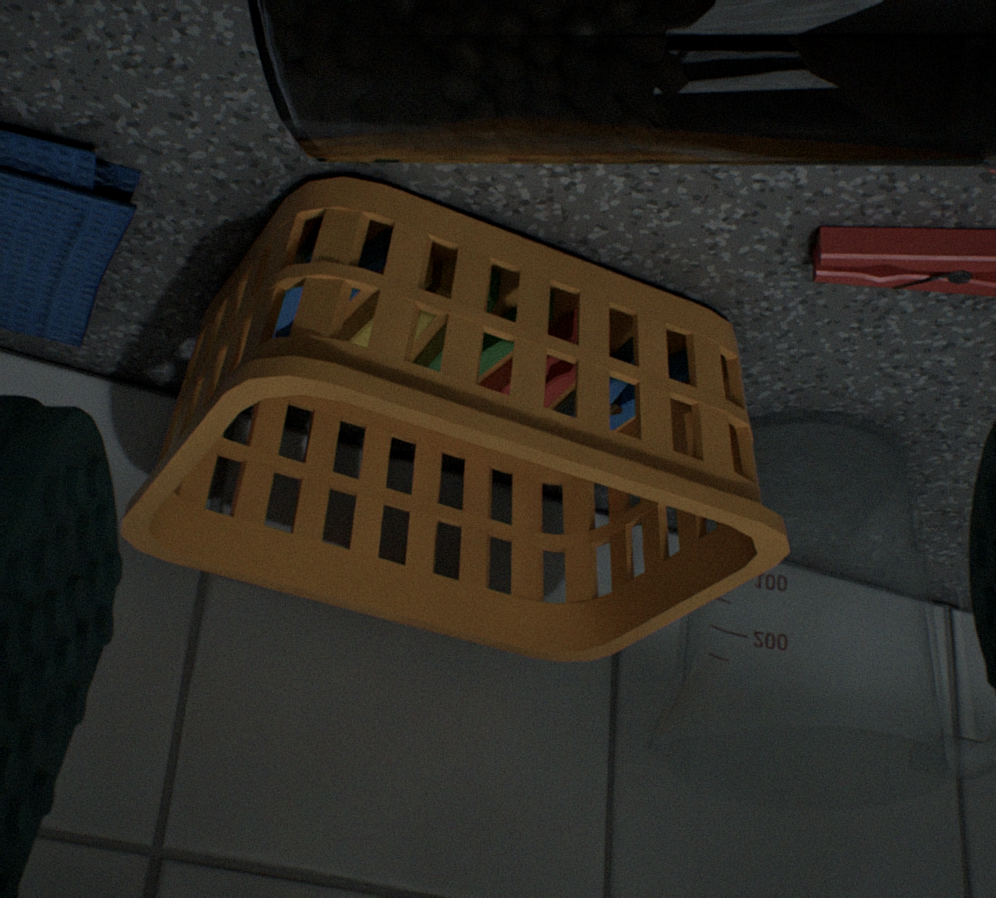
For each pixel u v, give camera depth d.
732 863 0.554
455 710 0.533
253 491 0.493
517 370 0.416
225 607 0.513
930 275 0.434
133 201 0.445
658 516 0.501
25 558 0.097
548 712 0.547
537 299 0.432
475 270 0.426
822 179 0.416
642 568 0.590
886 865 0.581
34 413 0.108
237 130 0.415
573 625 0.524
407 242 0.418
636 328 0.447
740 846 0.558
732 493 0.433
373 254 0.441
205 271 0.474
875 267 0.437
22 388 0.515
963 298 0.459
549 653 0.524
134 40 0.387
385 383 0.386
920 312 0.466
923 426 0.525
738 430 0.455
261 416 0.502
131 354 0.519
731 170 0.415
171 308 0.493
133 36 0.386
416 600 0.508
